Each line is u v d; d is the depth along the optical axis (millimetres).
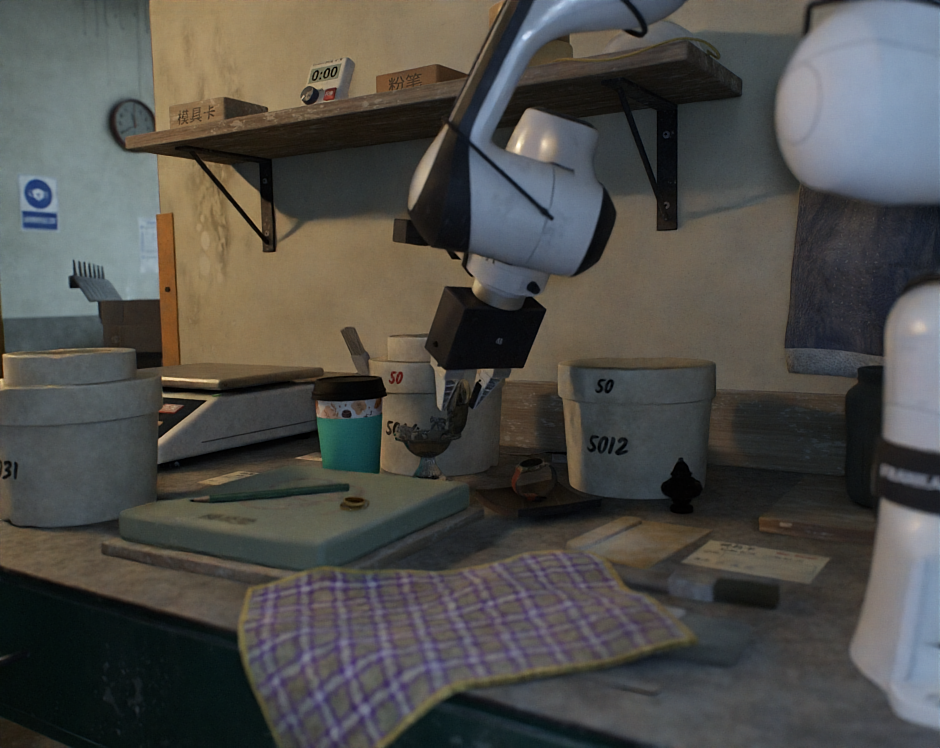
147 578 727
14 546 828
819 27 470
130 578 727
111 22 4520
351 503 771
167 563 753
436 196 726
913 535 492
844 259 992
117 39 4553
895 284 966
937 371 481
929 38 435
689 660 547
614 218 777
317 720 549
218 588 698
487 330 908
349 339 1309
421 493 842
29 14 4149
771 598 639
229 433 1256
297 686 562
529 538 823
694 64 952
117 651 739
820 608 631
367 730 528
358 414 1001
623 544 791
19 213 4138
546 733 525
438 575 701
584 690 509
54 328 4307
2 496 911
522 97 1096
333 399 993
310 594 658
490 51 708
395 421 1111
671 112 1159
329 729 543
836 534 793
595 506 907
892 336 513
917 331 490
